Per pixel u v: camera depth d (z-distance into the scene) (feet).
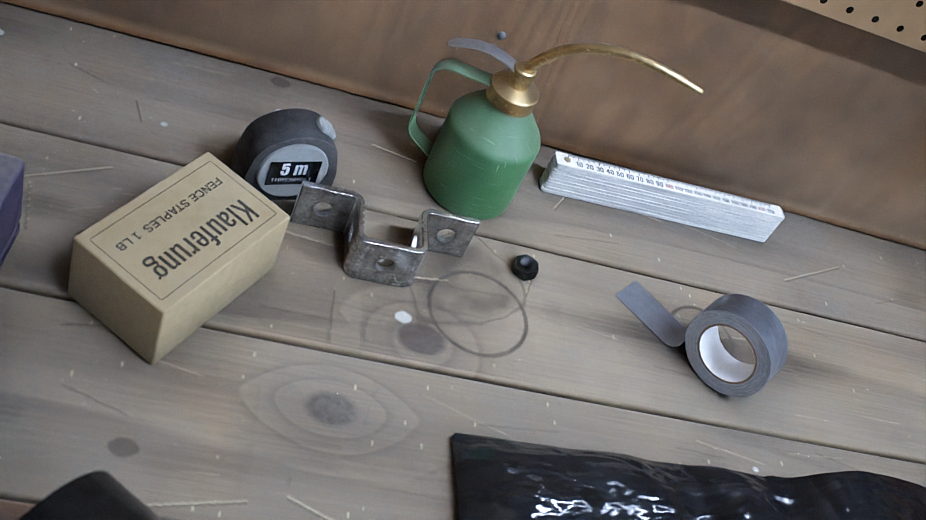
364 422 2.149
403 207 2.615
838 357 2.876
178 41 2.665
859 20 2.610
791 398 2.690
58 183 2.250
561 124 2.937
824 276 3.107
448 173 2.590
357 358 2.256
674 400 2.526
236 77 2.700
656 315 2.700
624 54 2.348
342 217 2.432
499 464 2.145
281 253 2.362
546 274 2.649
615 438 2.377
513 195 2.684
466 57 2.746
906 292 3.221
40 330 2.000
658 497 2.247
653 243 2.899
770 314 2.496
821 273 3.112
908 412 2.835
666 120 2.940
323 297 2.325
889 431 2.752
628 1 2.631
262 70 2.757
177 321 2.000
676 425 2.475
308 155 2.354
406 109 2.877
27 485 1.790
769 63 2.798
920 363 3.004
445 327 2.403
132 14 2.591
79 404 1.930
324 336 2.254
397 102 2.852
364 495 2.036
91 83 2.488
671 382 2.563
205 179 2.171
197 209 2.109
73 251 1.972
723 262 2.963
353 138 2.715
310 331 2.249
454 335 2.397
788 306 2.948
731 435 2.522
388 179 2.662
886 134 3.011
